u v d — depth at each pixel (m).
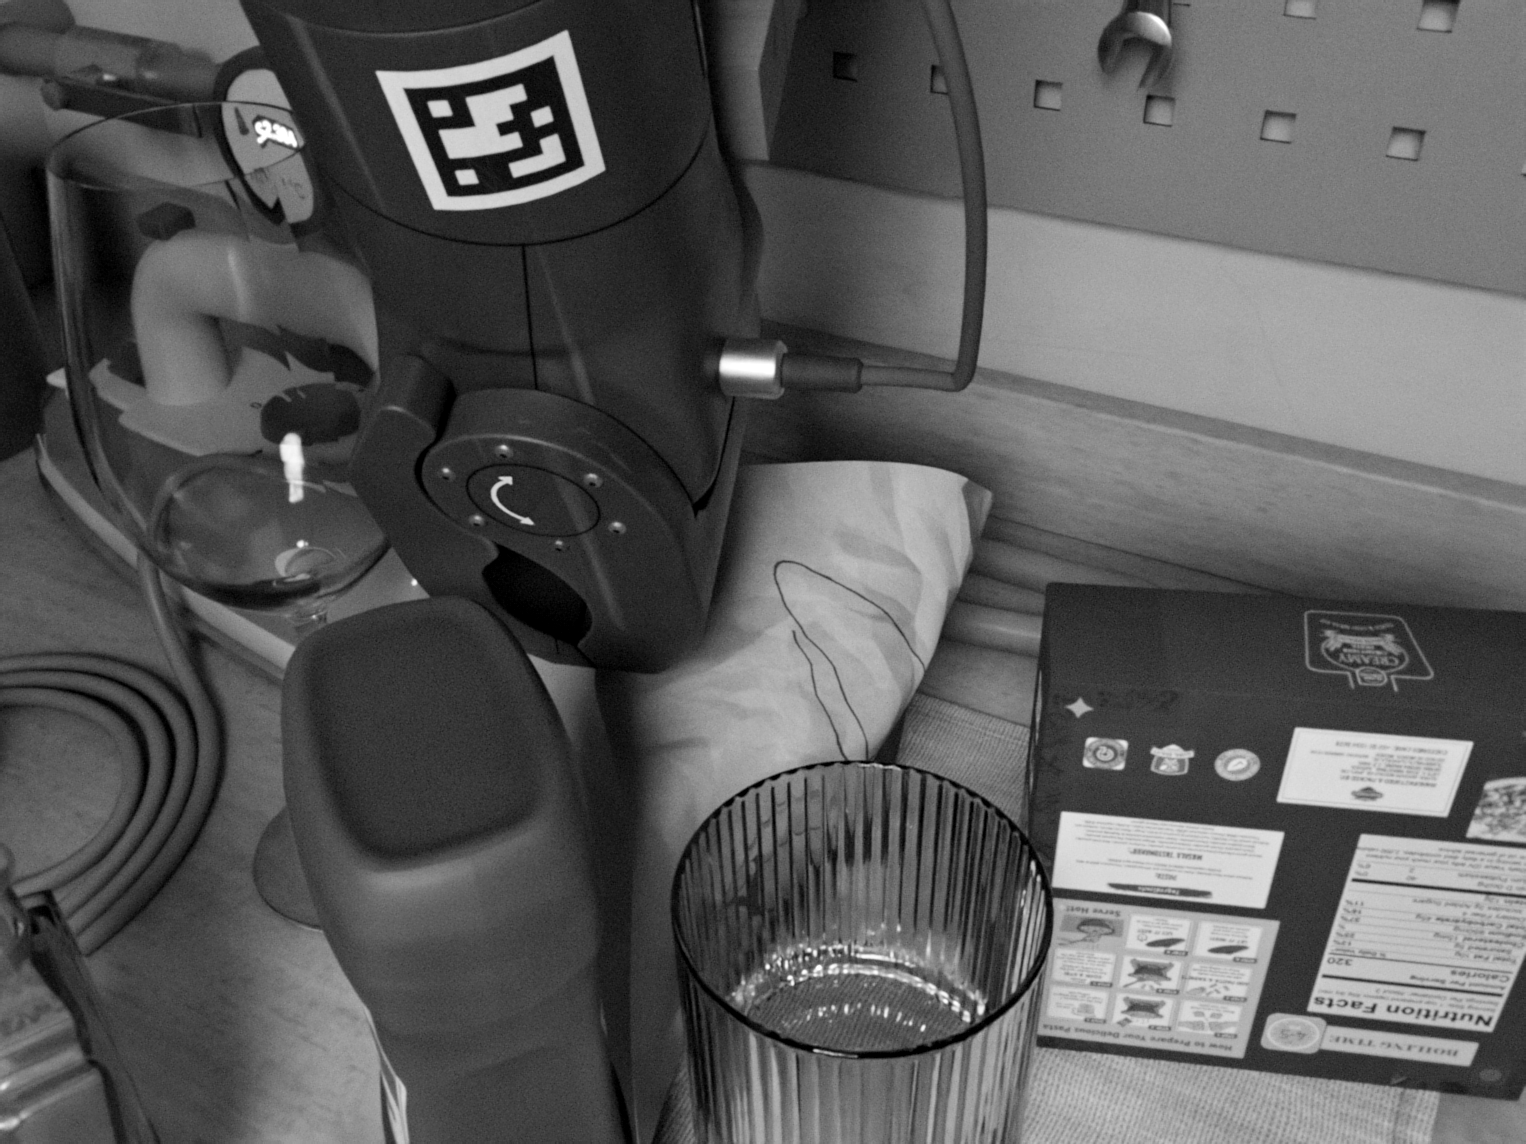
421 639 0.281
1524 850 0.329
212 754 0.492
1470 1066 0.374
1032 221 0.545
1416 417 0.516
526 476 0.265
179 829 0.464
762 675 0.372
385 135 0.206
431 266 0.231
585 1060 0.276
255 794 0.485
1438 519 0.513
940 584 0.422
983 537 0.570
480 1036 0.254
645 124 0.218
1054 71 0.491
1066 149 0.504
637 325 0.248
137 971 0.429
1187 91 0.474
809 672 0.379
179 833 0.463
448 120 0.201
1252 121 0.470
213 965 0.429
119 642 0.552
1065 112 0.497
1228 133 0.475
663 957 0.340
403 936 0.235
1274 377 0.533
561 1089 0.278
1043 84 0.515
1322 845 0.337
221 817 0.477
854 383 0.271
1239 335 0.530
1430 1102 0.382
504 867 0.237
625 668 0.358
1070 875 0.354
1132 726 0.324
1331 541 0.537
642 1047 0.332
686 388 0.260
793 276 0.609
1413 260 0.469
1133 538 0.577
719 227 0.257
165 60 0.648
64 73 0.664
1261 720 0.318
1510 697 0.312
